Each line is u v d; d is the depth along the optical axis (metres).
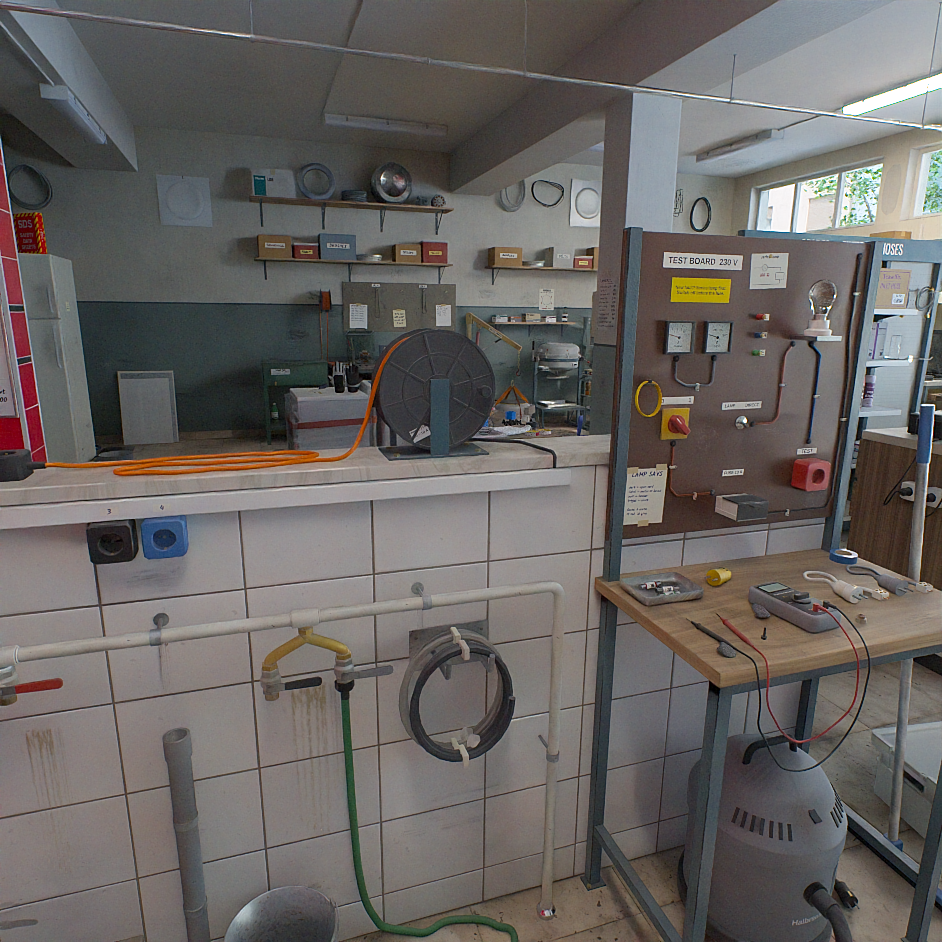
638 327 1.400
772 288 1.485
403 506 1.358
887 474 2.893
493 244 8.249
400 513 1.359
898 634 1.277
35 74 4.053
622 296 1.372
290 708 1.381
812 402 1.595
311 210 7.501
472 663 1.496
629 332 1.385
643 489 1.498
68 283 5.389
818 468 1.591
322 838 1.478
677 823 1.823
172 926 1.410
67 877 1.313
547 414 9.019
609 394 4.822
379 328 8.027
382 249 7.842
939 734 2.046
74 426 5.272
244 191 7.244
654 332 1.415
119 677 1.256
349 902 1.539
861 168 7.396
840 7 3.074
